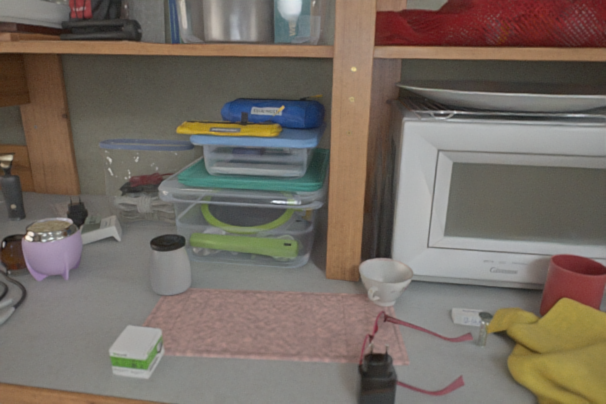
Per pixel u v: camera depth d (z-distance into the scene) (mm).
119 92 1223
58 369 594
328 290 807
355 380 583
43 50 807
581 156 706
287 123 933
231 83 1172
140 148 1034
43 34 954
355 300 767
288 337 663
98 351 632
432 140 731
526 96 663
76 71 1222
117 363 577
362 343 652
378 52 728
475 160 731
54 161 1292
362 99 736
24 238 790
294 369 602
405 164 749
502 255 774
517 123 729
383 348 642
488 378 590
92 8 932
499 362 622
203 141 834
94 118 1257
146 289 801
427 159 742
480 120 749
